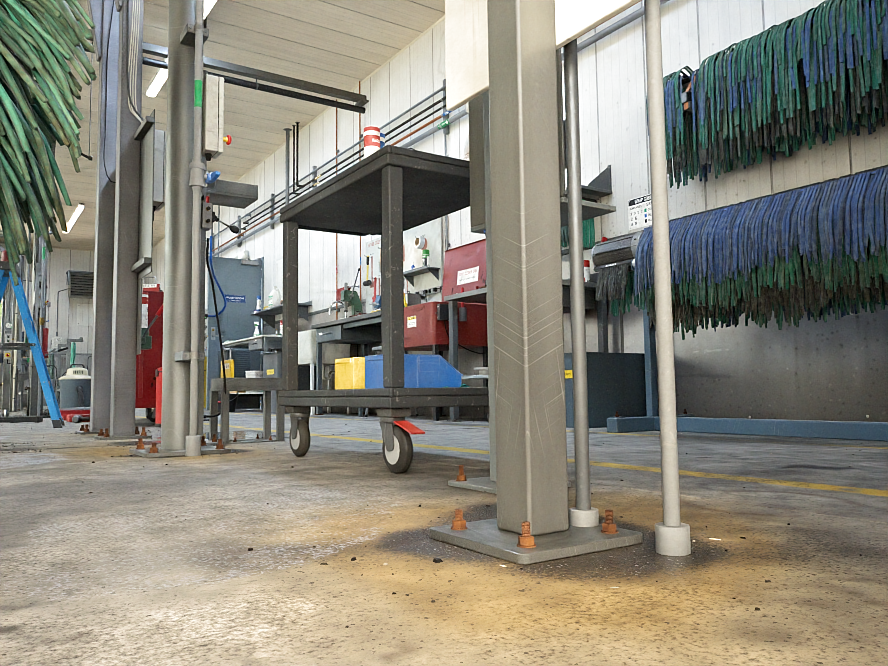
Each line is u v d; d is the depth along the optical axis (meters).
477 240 6.033
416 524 1.152
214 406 3.256
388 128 7.390
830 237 2.797
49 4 1.735
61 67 1.781
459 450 2.595
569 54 1.112
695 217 3.430
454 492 1.513
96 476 1.910
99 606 0.725
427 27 6.783
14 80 1.825
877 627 0.630
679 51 4.366
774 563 0.864
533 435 0.988
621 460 2.147
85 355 16.639
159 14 6.486
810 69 3.320
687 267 3.352
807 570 0.829
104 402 4.186
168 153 2.723
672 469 0.929
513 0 1.040
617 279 3.830
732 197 4.029
